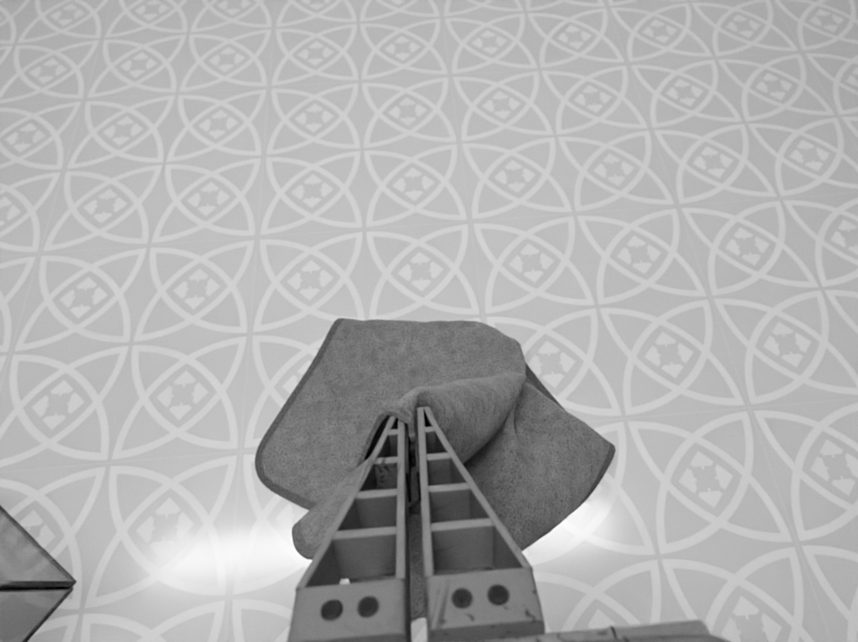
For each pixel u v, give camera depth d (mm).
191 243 358
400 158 389
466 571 253
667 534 275
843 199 369
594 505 282
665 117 405
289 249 355
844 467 289
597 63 431
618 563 269
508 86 421
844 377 312
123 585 267
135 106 415
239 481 289
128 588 266
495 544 137
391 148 393
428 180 380
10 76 431
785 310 332
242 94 419
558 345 322
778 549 272
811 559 269
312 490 281
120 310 336
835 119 402
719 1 465
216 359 320
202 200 373
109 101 417
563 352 320
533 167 384
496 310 333
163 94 420
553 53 437
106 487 288
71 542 276
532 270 346
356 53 439
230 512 282
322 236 359
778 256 349
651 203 369
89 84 426
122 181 382
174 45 446
